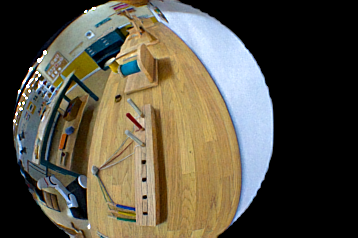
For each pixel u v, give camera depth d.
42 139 1.017
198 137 0.380
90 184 0.485
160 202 0.333
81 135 2.051
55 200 1.589
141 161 0.385
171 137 0.426
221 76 0.323
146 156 0.386
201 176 0.317
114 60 0.748
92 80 3.083
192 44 0.518
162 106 0.506
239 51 0.107
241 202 0.165
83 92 2.979
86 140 1.909
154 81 0.566
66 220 1.276
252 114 0.166
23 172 0.381
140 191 0.337
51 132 2.814
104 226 0.346
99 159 0.528
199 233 0.198
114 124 0.584
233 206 0.194
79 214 0.980
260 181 0.081
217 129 0.357
